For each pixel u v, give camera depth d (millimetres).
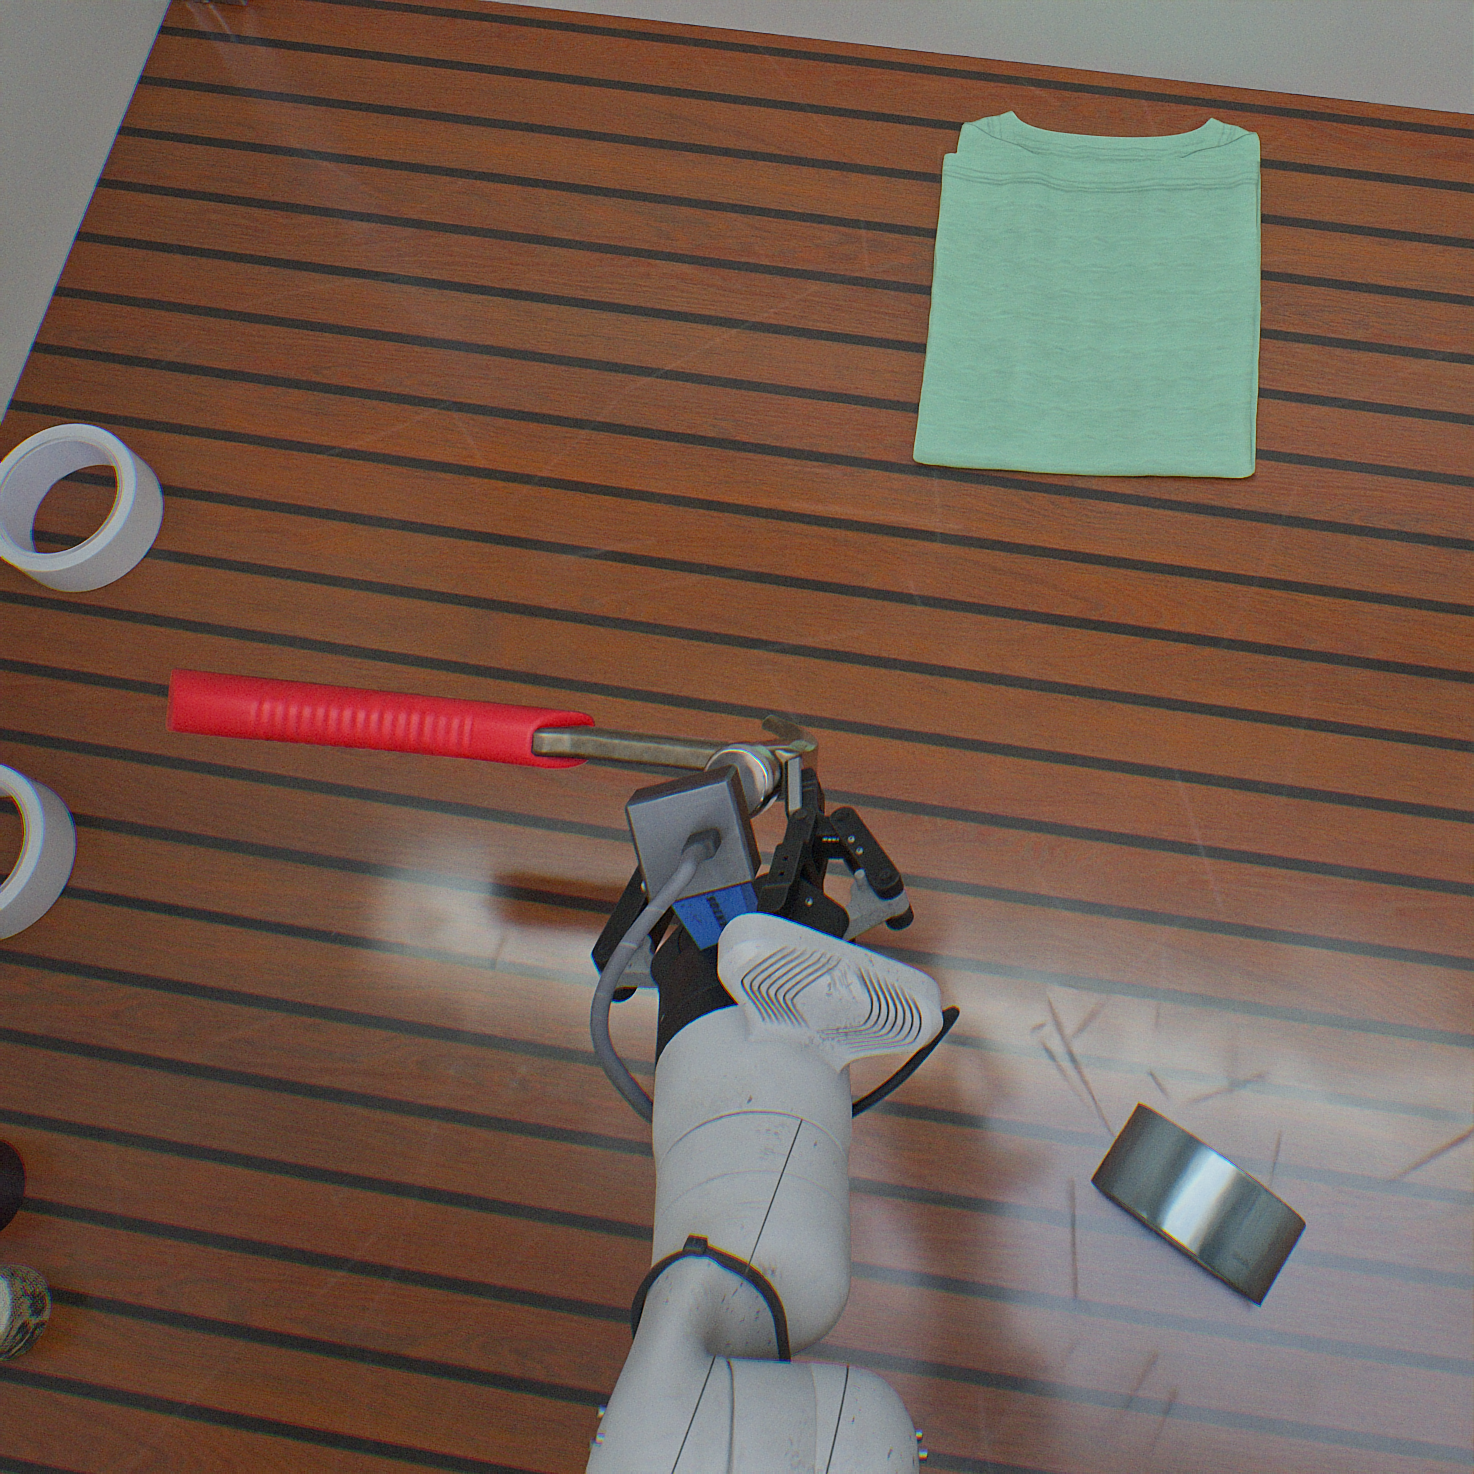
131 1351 1193
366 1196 1230
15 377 1476
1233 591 1389
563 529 1420
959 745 1346
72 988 1288
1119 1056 1257
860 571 1402
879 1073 1256
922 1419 1170
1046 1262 1206
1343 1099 1243
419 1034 1272
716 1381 672
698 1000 825
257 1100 1256
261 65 1598
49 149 1487
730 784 831
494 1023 1274
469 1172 1235
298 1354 1191
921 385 1463
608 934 903
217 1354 1192
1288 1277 1199
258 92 1587
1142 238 1501
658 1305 701
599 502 1429
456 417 1460
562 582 1403
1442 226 1509
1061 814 1325
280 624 1394
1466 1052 1253
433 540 1419
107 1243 1220
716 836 822
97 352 1489
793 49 1592
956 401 1445
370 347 1486
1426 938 1284
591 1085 1256
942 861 1313
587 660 1378
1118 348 1464
